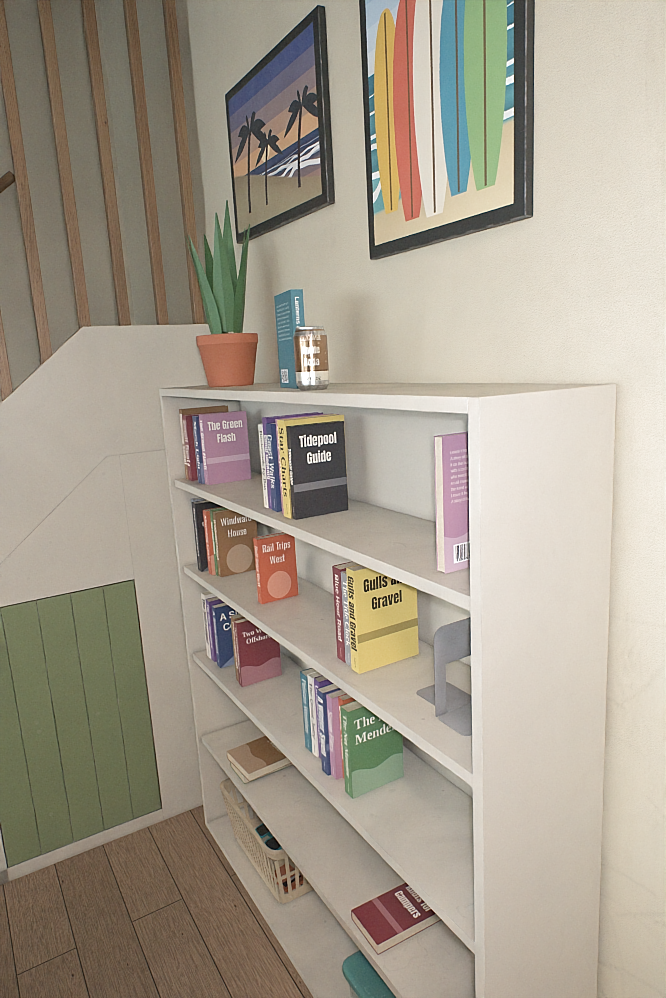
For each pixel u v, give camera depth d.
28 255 1.978
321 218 1.627
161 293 2.193
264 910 1.926
